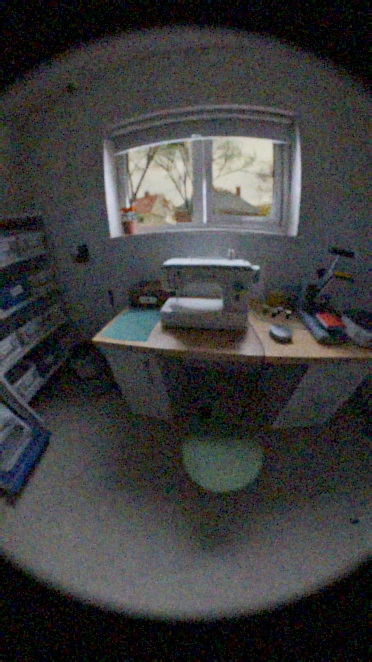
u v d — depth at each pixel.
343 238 0.696
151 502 0.610
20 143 0.523
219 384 1.392
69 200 0.836
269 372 1.085
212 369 1.415
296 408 0.754
